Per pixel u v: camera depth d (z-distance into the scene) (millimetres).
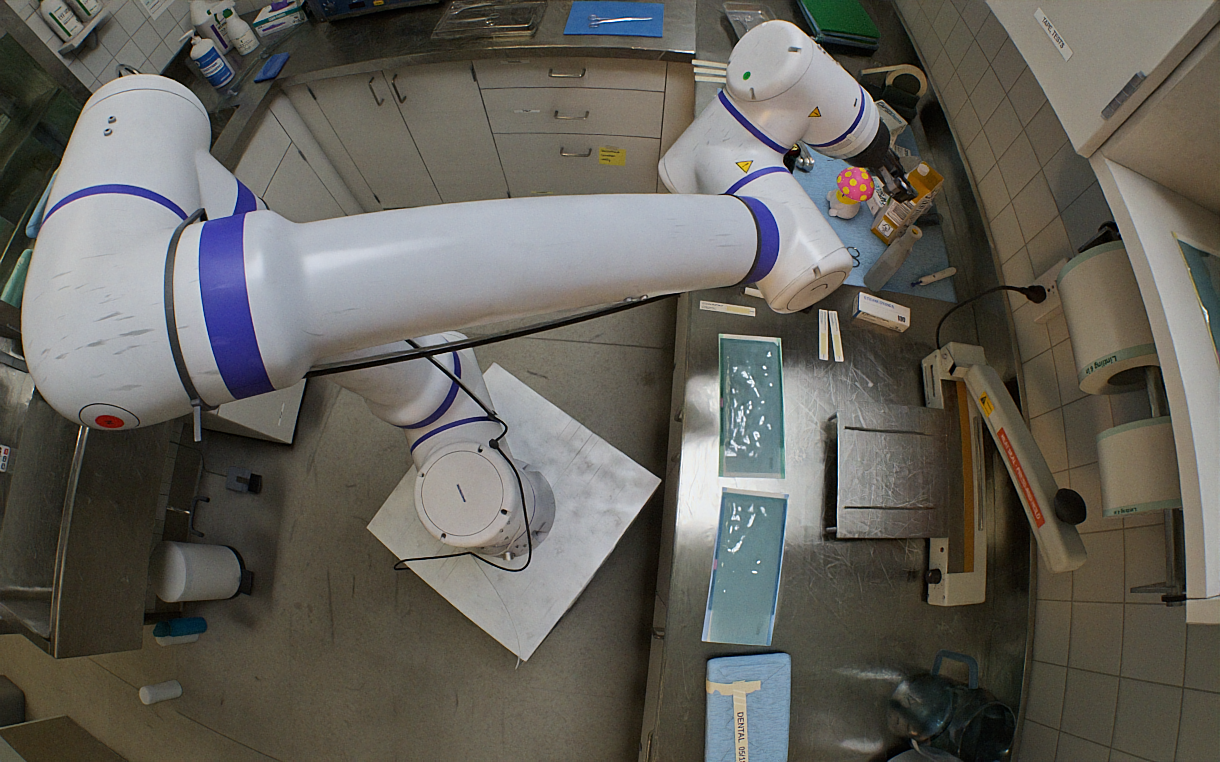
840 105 431
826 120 444
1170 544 324
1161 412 363
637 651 1510
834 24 1117
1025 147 698
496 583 919
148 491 983
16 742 866
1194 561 191
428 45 1148
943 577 677
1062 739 464
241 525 1610
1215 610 164
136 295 172
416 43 1155
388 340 289
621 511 963
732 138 468
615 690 1468
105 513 826
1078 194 577
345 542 1606
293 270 227
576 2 1194
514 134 1506
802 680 688
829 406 826
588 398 1770
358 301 254
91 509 781
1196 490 200
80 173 171
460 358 742
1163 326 239
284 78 1154
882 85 1039
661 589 1290
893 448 731
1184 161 245
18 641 1325
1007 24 357
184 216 230
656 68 1212
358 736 1383
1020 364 744
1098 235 448
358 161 1621
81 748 1102
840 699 675
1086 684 460
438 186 1782
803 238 438
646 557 1606
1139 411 467
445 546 940
